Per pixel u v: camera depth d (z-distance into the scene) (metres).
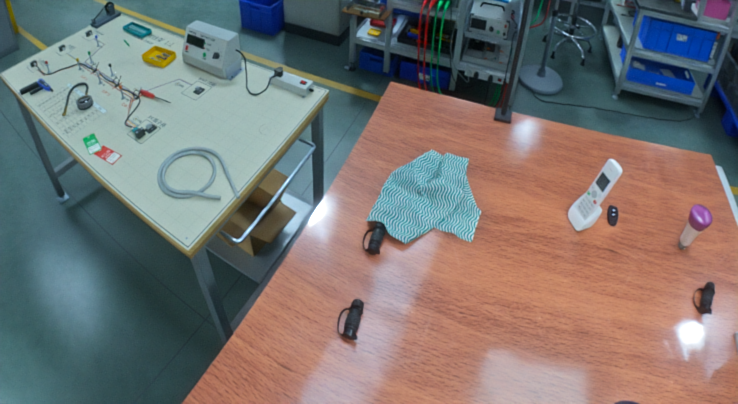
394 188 1.037
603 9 3.807
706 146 1.841
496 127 1.218
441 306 0.724
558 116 2.437
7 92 2.995
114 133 1.340
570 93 2.636
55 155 2.359
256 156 1.241
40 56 1.842
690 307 0.526
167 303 1.525
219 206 1.062
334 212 0.993
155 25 4.083
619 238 0.757
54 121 1.388
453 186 0.984
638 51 2.301
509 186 0.994
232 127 1.372
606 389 0.463
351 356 0.650
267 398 0.580
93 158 1.222
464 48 2.725
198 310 1.503
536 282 0.723
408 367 0.615
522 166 1.051
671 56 2.173
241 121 1.399
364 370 0.621
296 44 3.612
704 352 0.428
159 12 4.370
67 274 1.598
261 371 0.630
